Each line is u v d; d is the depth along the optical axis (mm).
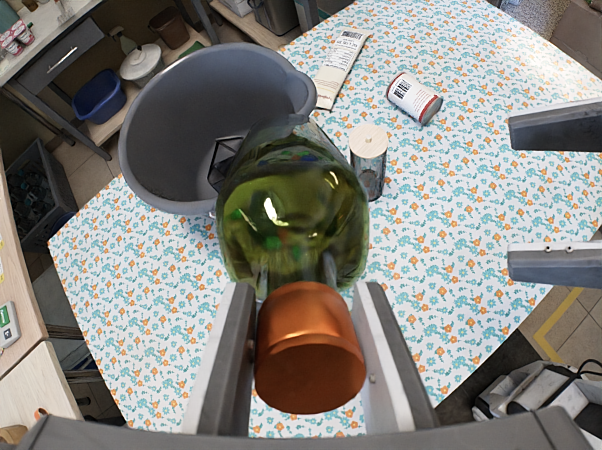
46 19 1136
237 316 90
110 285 745
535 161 659
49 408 637
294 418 589
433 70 777
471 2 837
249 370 91
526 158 665
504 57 757
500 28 790
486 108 720
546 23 1625
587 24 1224
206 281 706
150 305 711
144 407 640
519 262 112
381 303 96
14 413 647
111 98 1593
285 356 82
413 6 862
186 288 708
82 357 1137
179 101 656
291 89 575
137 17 1709
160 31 1644
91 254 782
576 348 1109
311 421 582
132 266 750
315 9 1026
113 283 745
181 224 760
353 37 815
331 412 582
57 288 1199
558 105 125
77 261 784
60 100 1767
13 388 669
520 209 634
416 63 792
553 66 725
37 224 1470
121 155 546
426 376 572
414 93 682
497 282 600
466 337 581
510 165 667
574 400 496
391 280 640
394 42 826
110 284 746
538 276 115
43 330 716
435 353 582
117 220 799
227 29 2005
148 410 636
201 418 59
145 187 531
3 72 1070
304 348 81
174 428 616
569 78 707
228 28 2007
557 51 738
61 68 1244
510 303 583
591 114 114
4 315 711
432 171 695
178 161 707
